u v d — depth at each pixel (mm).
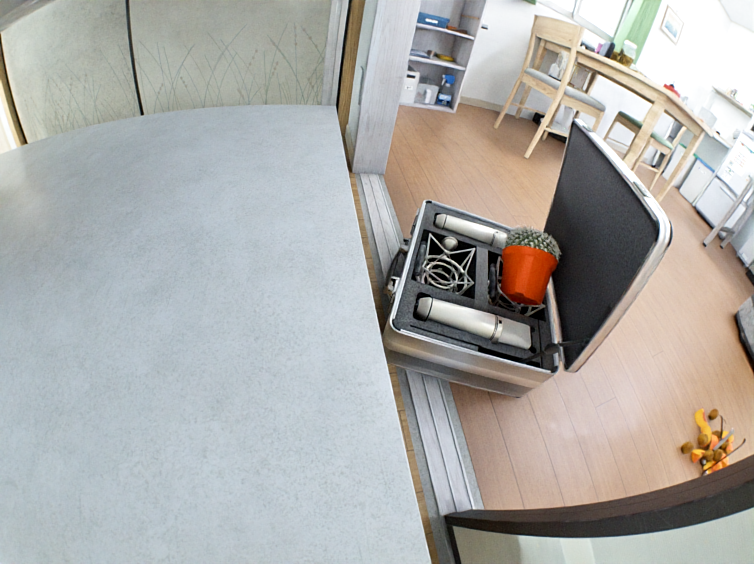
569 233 521
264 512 189
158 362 255
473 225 672
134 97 852
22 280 251
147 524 147
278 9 766
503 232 713
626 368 621
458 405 518
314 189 500
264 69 927
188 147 549
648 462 437
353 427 258
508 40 1613
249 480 205
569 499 394
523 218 1002
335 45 684
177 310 301
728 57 1286
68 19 468
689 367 647
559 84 1162
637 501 124
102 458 170
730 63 1295
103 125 609
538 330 520
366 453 243
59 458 146
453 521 342
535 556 176
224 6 703
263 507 191
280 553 166
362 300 361
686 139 2254
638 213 279
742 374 647
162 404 228
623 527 107
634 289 284
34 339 211
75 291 275
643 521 94
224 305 320
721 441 402
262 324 314
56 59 557
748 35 868
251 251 382
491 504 392
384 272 711
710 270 1189
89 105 783
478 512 337
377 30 652
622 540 103
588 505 176
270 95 1012
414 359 514
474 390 543
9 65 412
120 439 190
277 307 333
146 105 878
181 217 403
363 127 876
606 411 532
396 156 1139
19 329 207
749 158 1251
